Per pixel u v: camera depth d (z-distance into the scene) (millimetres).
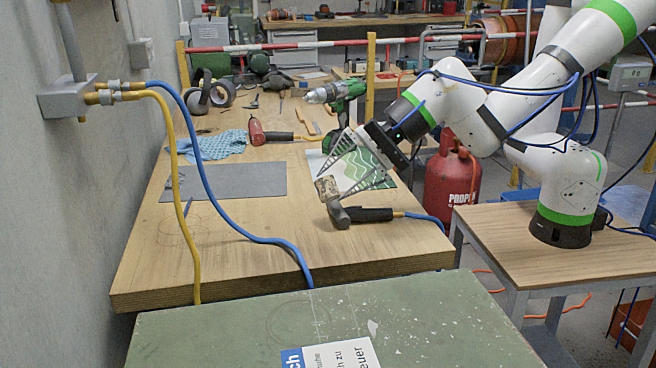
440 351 627
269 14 4583
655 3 919
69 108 728
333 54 5352
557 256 1133
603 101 4837
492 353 622
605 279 1065
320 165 1344
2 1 638
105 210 993
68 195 801
